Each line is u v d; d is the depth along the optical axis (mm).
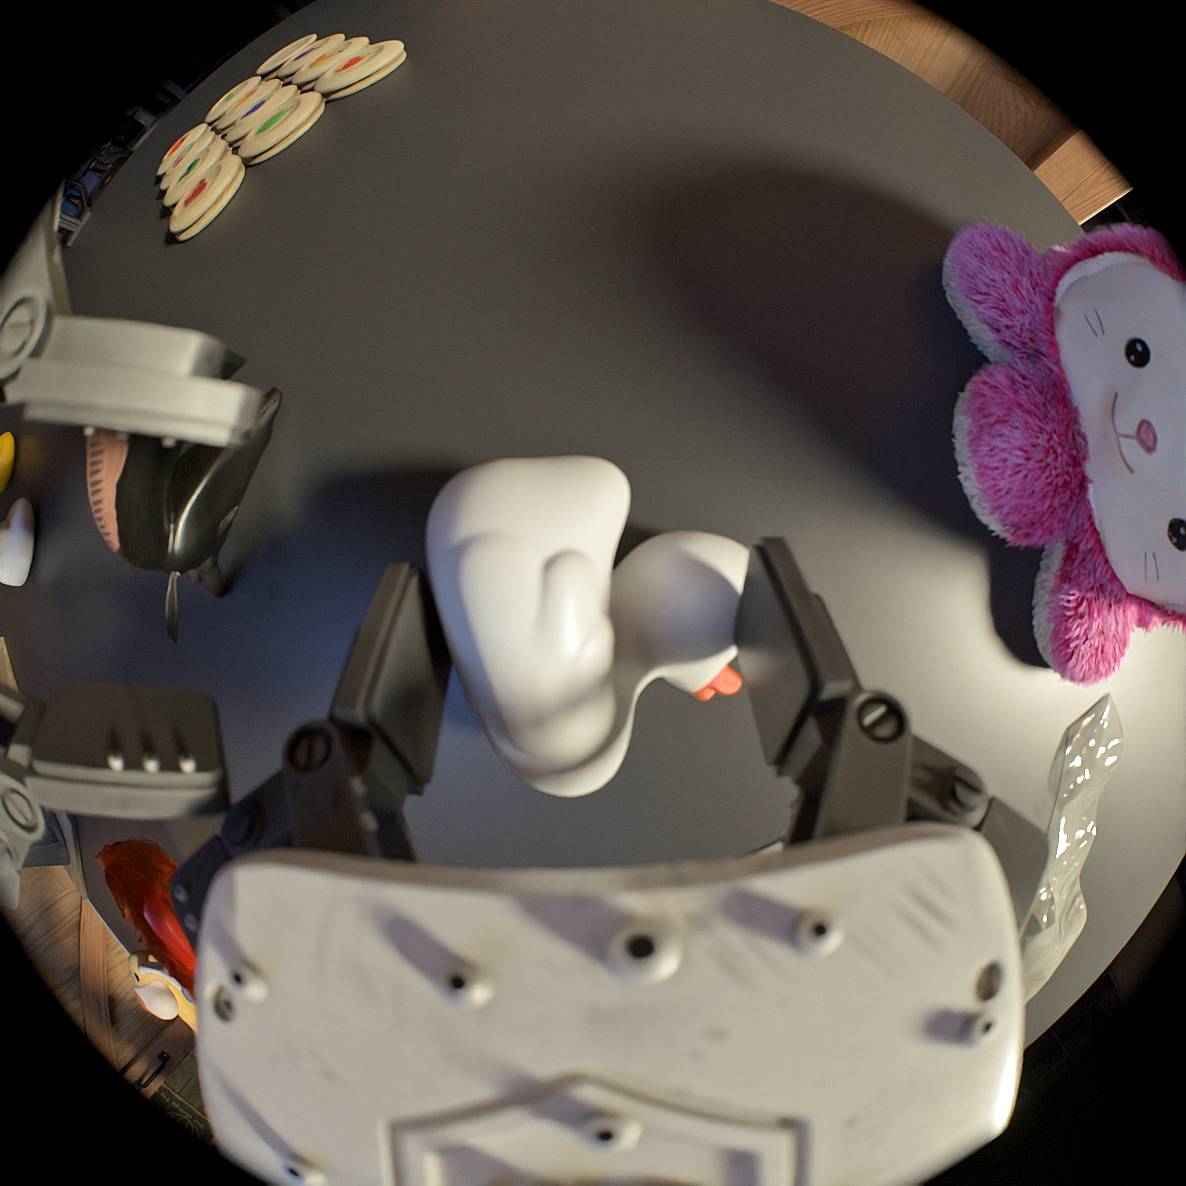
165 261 154
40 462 180
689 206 137
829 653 71
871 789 56
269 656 166
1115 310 54
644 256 141
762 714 93
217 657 169
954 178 119
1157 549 69
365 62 116
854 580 147
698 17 114
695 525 149
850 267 135
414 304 149
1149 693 133
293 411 156
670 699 155
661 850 160
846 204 131
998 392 110
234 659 168
